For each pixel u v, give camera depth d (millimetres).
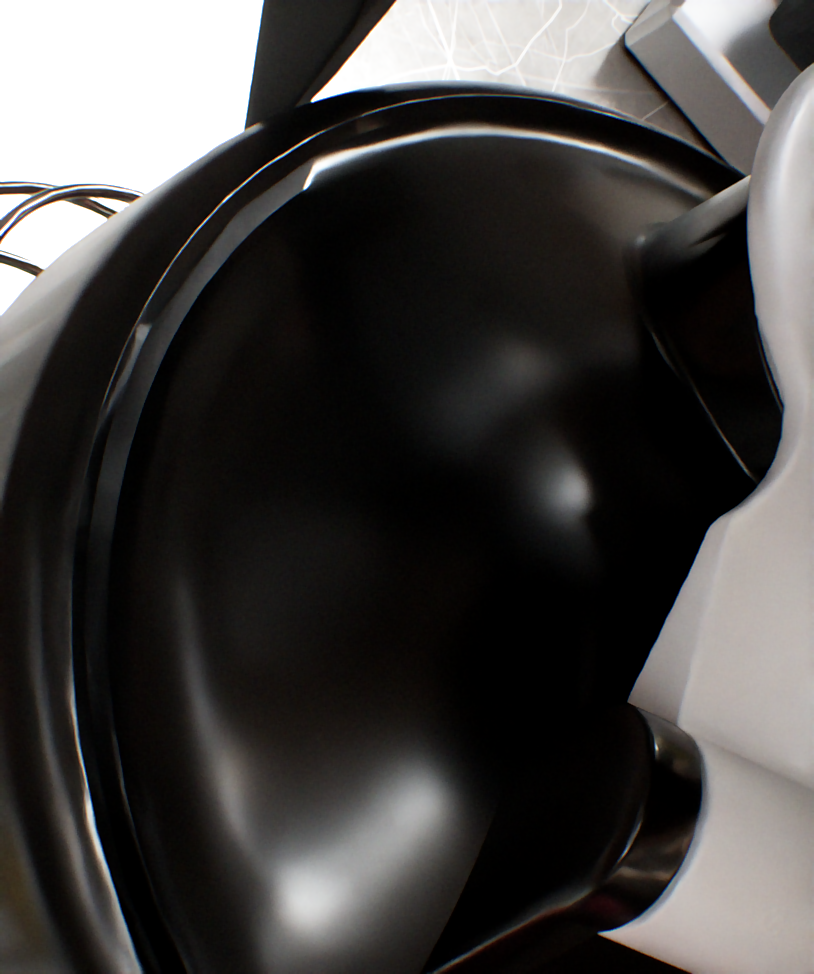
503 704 129
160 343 141
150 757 130
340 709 128
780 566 130
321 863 127
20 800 130
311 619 130
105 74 319
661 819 118
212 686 129
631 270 151
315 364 138
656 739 120
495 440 135
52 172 309
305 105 156
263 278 143
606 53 375
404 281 143
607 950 129
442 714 128
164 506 134
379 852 127
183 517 133
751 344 139
